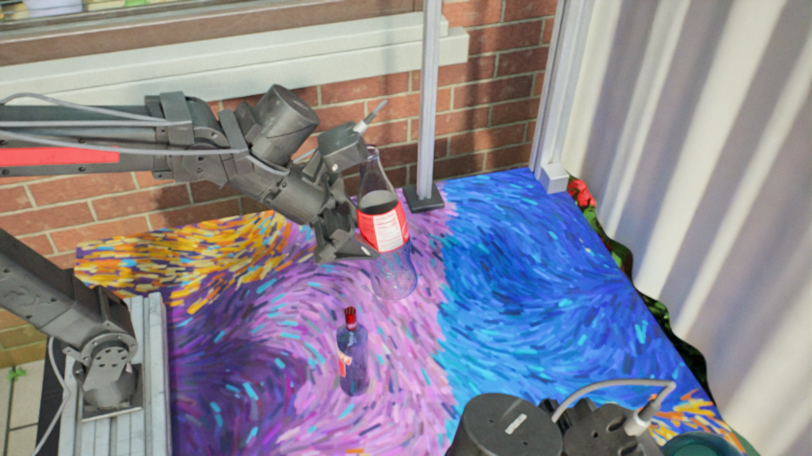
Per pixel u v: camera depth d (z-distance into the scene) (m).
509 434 0.410
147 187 1.667
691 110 0.876
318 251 0.735
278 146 0.709
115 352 0.780
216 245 1.124
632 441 0.416
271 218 1.172
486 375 0.953
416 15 1.590
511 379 0.949
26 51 1.396
